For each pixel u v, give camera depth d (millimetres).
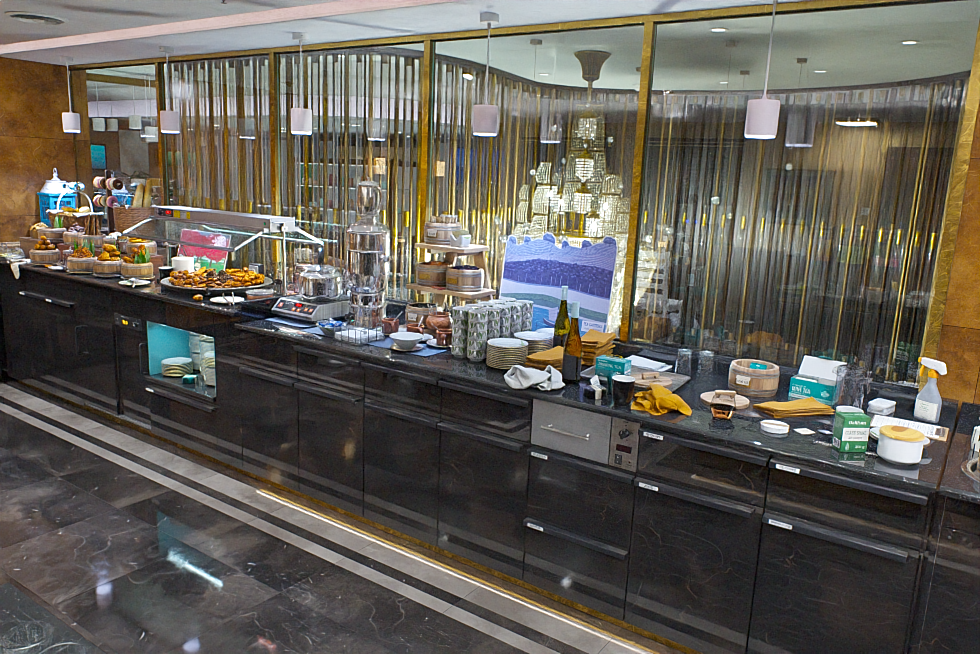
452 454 3186
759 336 6177
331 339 3593
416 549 3415
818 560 2371
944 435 2548
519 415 2956
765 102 2705
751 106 2739
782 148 5867
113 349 4664
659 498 2658
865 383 2966
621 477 2700
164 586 3034
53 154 6014
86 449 4414
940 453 2384
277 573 3166
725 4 2989
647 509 2692
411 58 4654
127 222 5306
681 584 2658
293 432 3772
